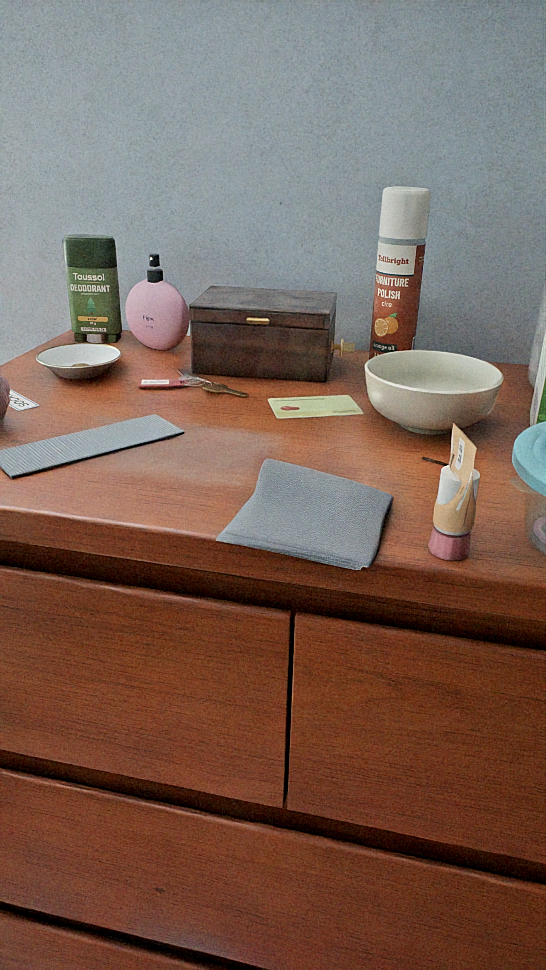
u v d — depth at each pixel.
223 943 0.703
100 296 0.866
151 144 0.871
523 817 0.544
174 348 0.882
